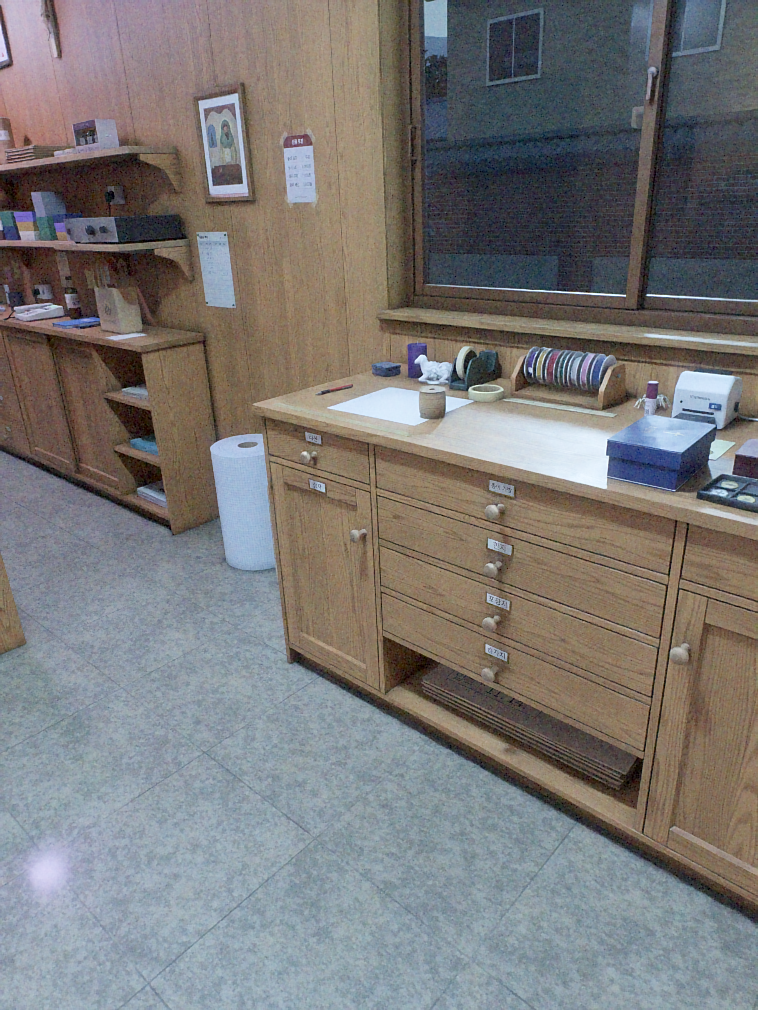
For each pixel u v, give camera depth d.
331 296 2.557
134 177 3.133
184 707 2.163
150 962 1.436
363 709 2.121
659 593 1.347
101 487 3.665
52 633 2.572
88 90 3.156
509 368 2.151
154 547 3.190
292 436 1.947
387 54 2.112
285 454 1.995
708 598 1.286
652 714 1.446
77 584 2.902
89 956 1.453
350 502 1.872
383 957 1.426
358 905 1.534
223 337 3.071
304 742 2.002
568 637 1.528
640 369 1.880
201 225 2.926
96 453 3.669
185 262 3.028
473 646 1.734
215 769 1.920
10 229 3.706
